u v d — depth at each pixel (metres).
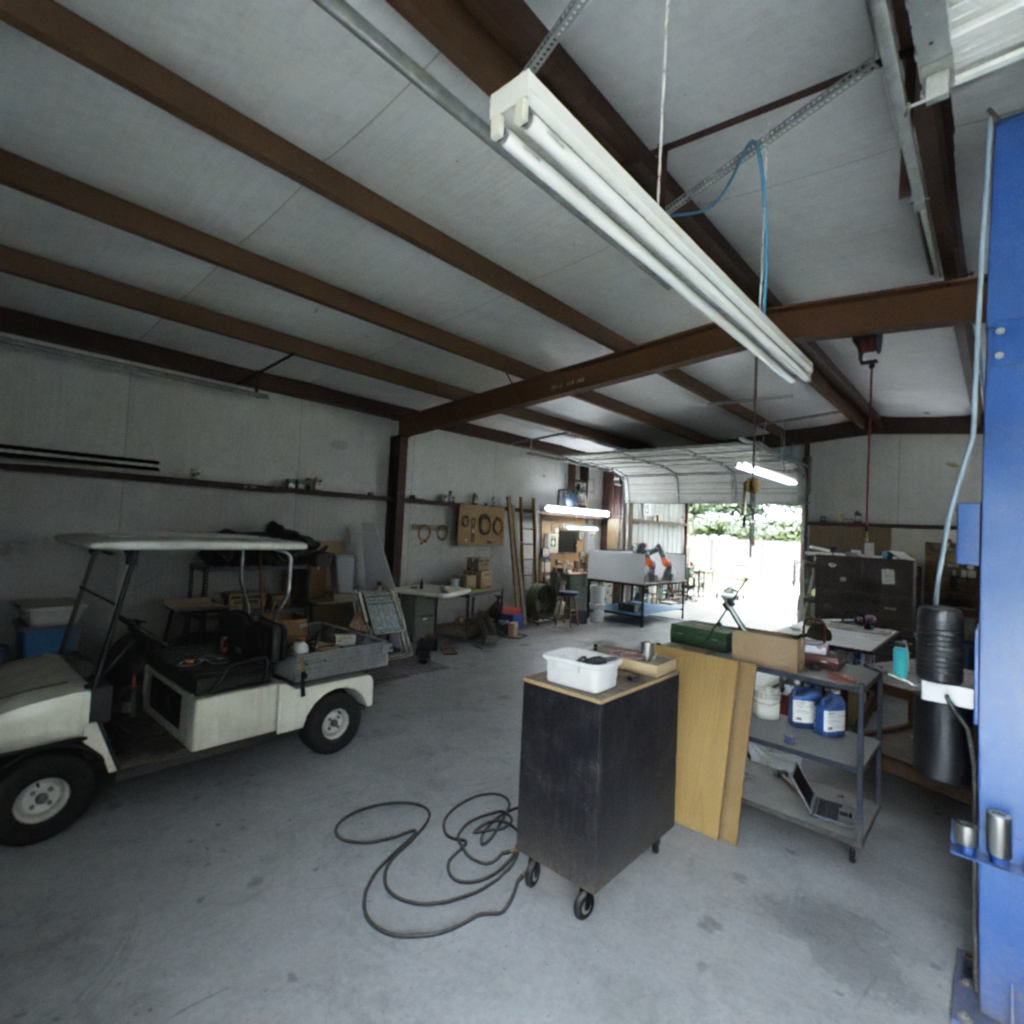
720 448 8.918
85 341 5.554
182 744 3.589
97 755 3.110
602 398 8.032
